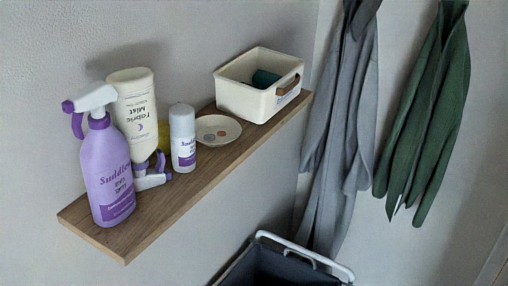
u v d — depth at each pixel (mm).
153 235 799
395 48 1422
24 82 659
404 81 1459
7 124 655
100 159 712
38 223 778
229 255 1573
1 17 581
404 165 1415
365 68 1396
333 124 1469
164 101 985
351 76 1417
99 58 781
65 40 701
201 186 900
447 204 1585
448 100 1246
